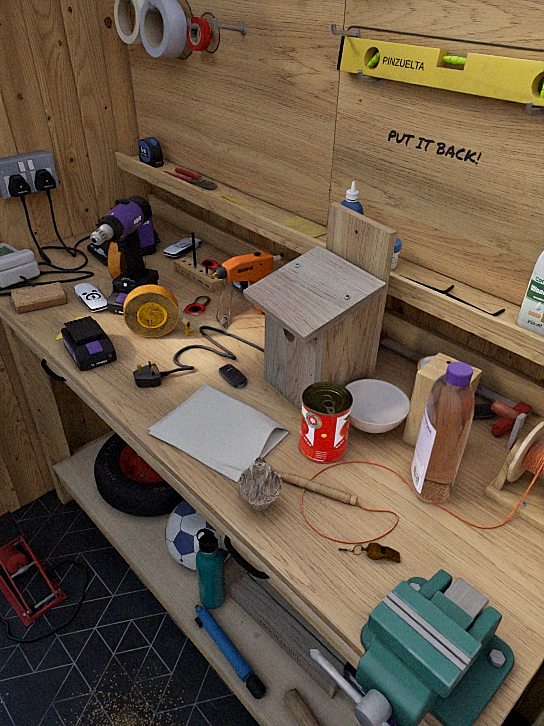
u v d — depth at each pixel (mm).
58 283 1421
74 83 1533
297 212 1341
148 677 1609
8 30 1379
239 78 1305
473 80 896
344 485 951
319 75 1139
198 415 1074
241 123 1359
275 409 1101
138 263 1350
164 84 1516
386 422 1059
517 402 1124
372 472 975
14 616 1746
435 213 1071
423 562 837
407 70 969
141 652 1663
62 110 1542
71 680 1601
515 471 894
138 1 1394
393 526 883
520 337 917
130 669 1625
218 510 904
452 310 991
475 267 1055
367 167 1142
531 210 939
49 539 1964
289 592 822
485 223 1006
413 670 620
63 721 1521
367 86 1069
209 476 961
